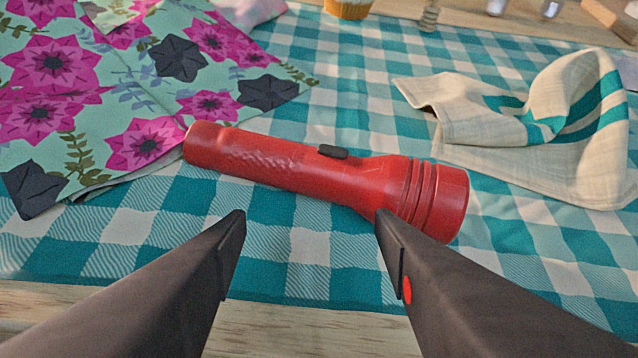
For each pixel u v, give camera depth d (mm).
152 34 303
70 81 263
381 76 345
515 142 273
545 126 272
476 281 76
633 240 231
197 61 303
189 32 315
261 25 394
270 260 189
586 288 200
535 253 213
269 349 159
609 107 257
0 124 216
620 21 506
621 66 420
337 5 420
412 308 90
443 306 70
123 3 389
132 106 246
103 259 179
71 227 190
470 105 279
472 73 371
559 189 255
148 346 58
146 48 296
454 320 65
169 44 303
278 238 200
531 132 268
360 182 192
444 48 407
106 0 389
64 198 202
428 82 344
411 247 96
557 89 268
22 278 168
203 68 305
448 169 190
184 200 211
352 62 356
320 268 190
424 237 103
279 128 270
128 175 216
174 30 309
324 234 205
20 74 250
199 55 306
